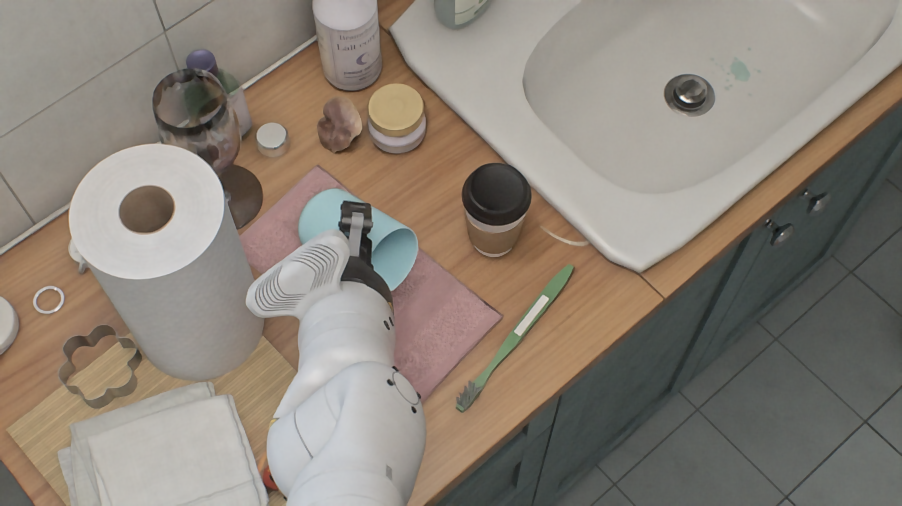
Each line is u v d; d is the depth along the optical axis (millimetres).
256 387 1111
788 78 1399
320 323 841
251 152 1230
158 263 912
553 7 1291
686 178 1338
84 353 1131
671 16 1434
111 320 1146
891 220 2152
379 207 1200
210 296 977
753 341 2048
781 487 1934
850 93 1239
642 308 1149
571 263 1171
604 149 1357
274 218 1190
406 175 1217
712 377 2019
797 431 1976
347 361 799
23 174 1122
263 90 1264
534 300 1154
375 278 920
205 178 946
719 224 1190
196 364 1076
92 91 1104
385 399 714
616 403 1607
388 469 669
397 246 1091
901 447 1963
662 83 1400
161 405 1082
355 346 802
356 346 802
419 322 1139
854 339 2049
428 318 1141
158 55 1133
